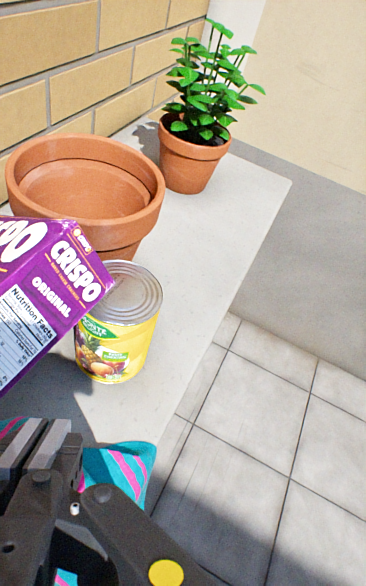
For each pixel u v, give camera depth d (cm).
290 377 127.8
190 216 60.1
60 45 49.0
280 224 110.2
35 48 45.5
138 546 8.7
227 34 46.6
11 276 24.5
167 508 94.0
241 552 91.2
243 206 65.1
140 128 75.9
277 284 123.9
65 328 28.0
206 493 98.2
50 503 9.9
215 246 56.5
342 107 85.5
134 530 9.2
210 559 88.9
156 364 41.3
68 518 10.1
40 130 53.0
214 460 104.2
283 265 118.4
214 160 59.1
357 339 123.5
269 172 75.1
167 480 98.7
